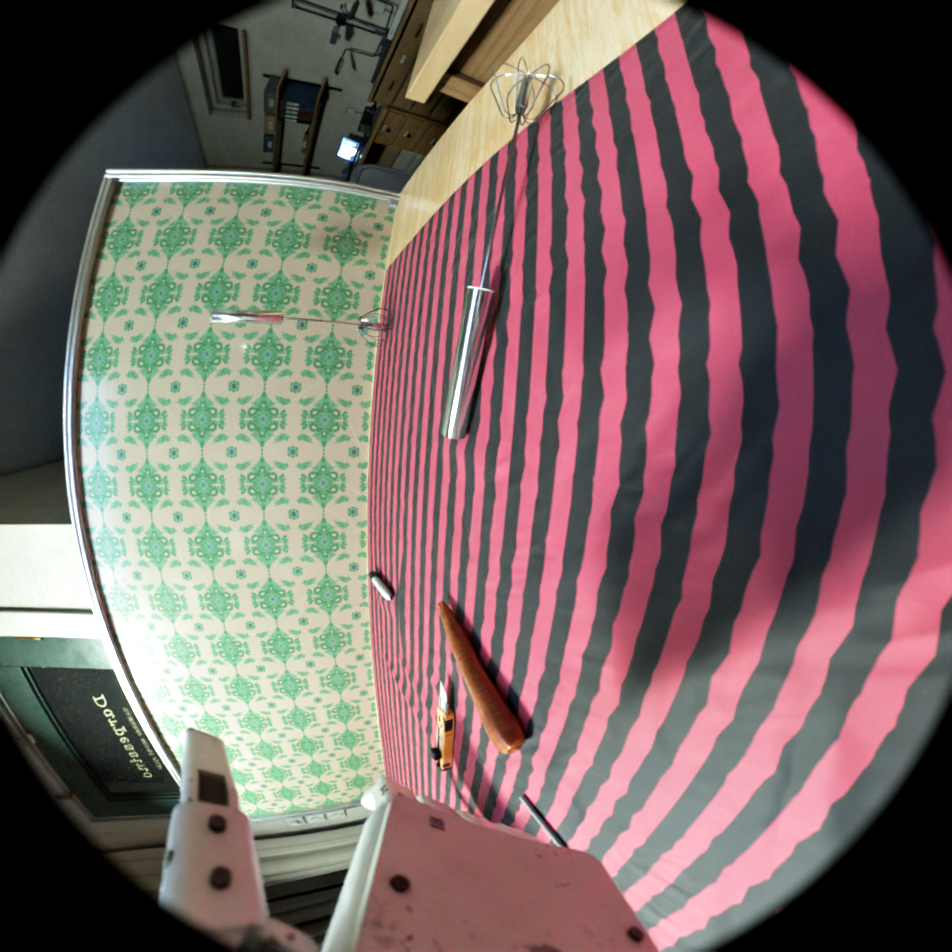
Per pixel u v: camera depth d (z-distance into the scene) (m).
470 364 0.279
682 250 0.128
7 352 0.611
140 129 0.928
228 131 1.751
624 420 0.174
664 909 0.095
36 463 0.886
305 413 0.597
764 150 0.073
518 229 0.242
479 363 0.284
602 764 0.171
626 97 0.122
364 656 0.740
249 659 0.600
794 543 0.096
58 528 0.451
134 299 0.373
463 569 0.334
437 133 1.838
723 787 0.099
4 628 0.344
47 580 0.435
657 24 0.082
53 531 0.443
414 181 0.489
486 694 0.266
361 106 1.853
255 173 0.408
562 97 0.169
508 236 0.254
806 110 0.051
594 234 0.176
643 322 0.157
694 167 0.106
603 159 0.155
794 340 0.091
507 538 0.270
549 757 0.216
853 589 0.072
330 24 0.950
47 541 0.433
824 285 0.073
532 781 0.232
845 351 0.072
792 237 0.079
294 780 0.681
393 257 0.564
